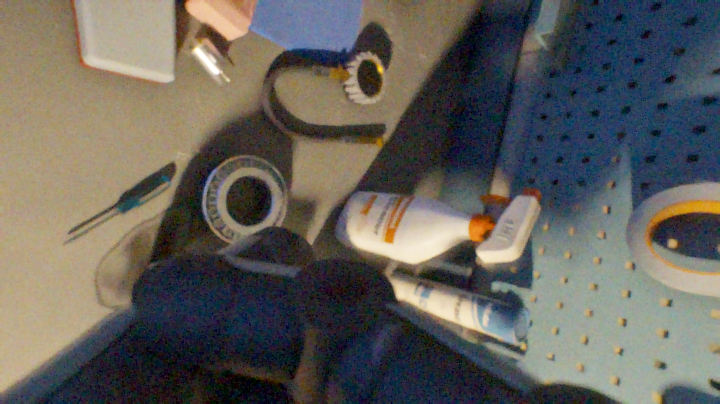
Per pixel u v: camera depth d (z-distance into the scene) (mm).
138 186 407
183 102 430
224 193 446
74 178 371
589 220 592
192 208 446
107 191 389
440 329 52
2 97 342
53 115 359
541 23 587
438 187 789
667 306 539
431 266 767
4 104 342
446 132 789
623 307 542
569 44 672
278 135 515
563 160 637
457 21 776
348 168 609
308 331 50
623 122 594
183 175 436
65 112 364
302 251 84
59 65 360
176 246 439
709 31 564
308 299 53
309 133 550
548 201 638
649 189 554
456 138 796
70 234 373
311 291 55
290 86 522
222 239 459
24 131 349
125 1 359
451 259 740
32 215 356
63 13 361
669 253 525
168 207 429
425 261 779
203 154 450
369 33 613
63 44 361
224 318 53
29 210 355
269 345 52
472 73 807
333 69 548
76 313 384
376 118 643
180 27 422
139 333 55
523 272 639
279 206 499
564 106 657
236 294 54
